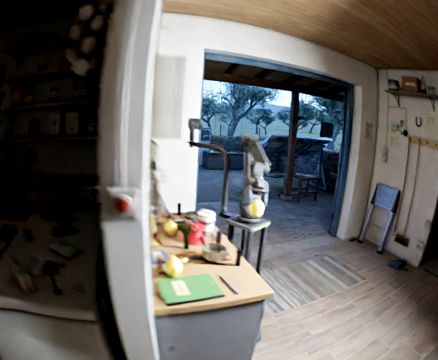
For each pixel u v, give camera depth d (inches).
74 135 77.78
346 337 61.72
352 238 135.34
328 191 245.86
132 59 23.02
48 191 68.37
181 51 88.64
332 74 110.85
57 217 56.06
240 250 43.85
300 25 86.34
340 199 135.89
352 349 55.22
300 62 104.35
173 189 98.51
